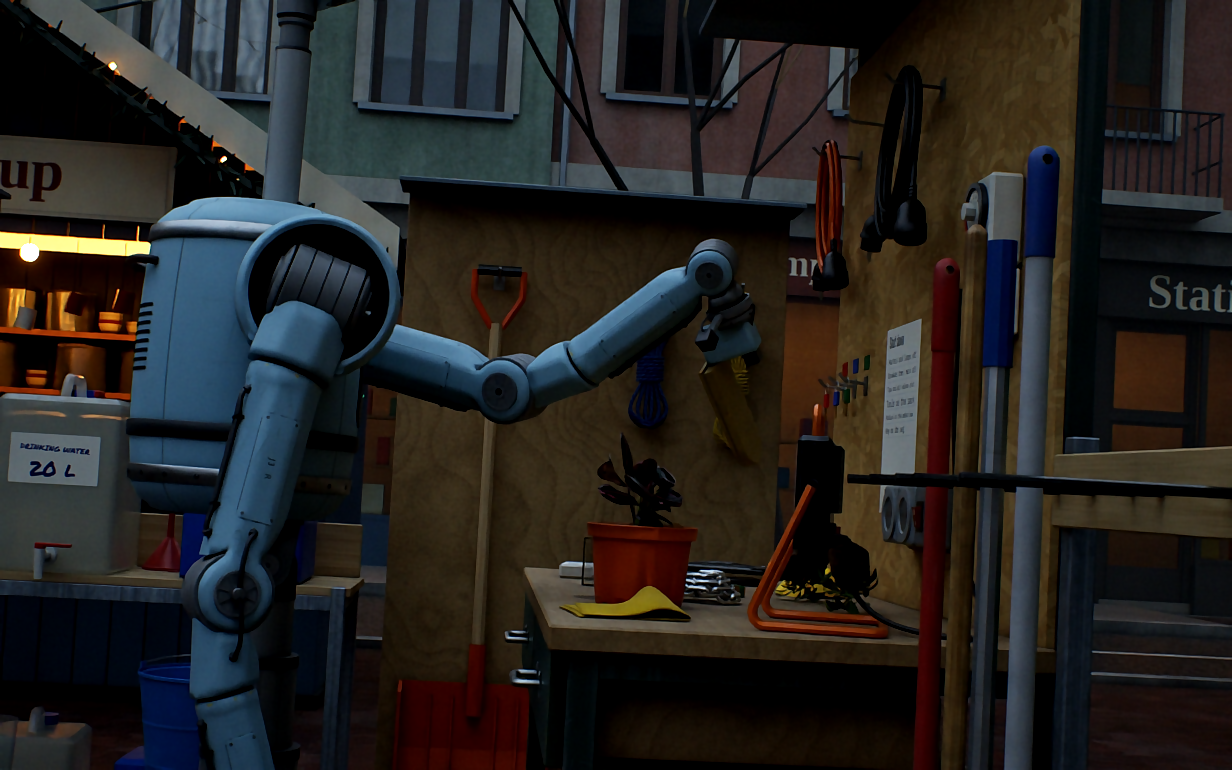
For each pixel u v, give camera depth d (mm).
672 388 3803
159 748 3024
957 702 1611
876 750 1900
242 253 2181
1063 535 1807
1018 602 1423
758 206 3752
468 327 3771
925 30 2571
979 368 1629
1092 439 1792
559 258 3796
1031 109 2029
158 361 2198
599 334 2378
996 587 1528
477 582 3696
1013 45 2117
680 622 1946
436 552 3742
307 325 2046
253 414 2032
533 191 3722
